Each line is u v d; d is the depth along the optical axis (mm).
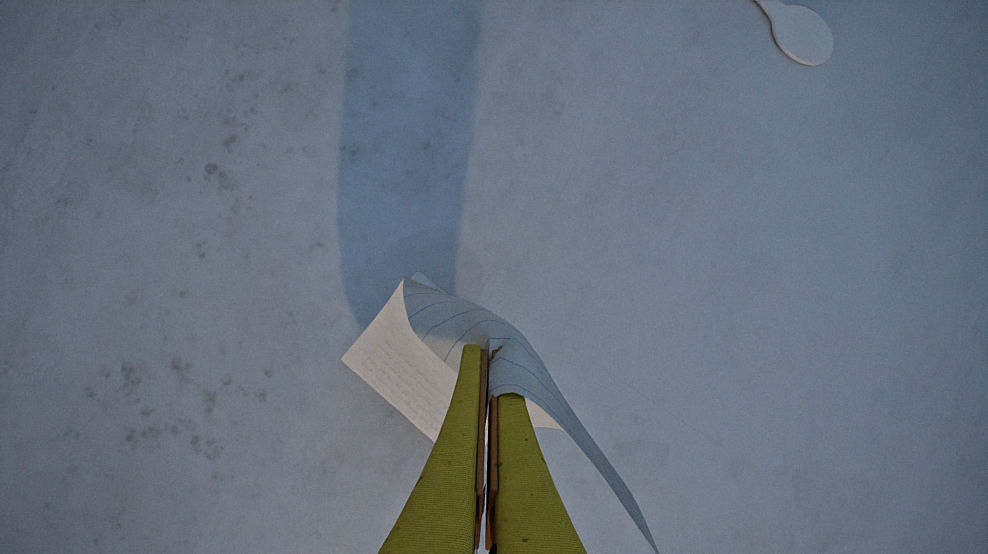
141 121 337
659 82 342
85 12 339
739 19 344
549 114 340
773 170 341
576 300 336
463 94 340
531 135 340
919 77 345
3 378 329
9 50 337
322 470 330
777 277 338
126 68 338
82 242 333
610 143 340
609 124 341
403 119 339
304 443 330
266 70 339
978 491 335
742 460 333
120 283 332
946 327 338
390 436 331
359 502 329
